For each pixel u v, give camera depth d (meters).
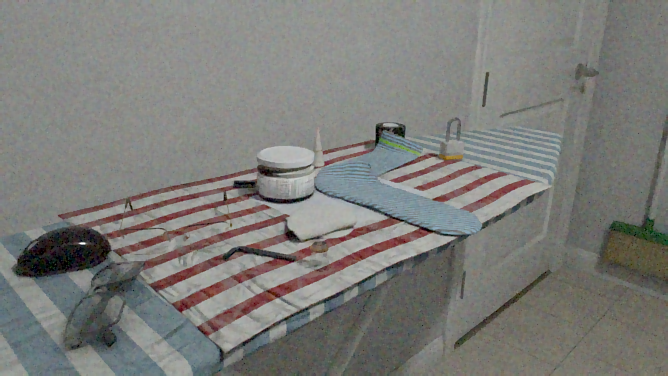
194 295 0.519
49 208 0.753
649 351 1.865
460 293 1.777
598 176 2.296
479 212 0.746
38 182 0.733
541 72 1.820
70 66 0.725
